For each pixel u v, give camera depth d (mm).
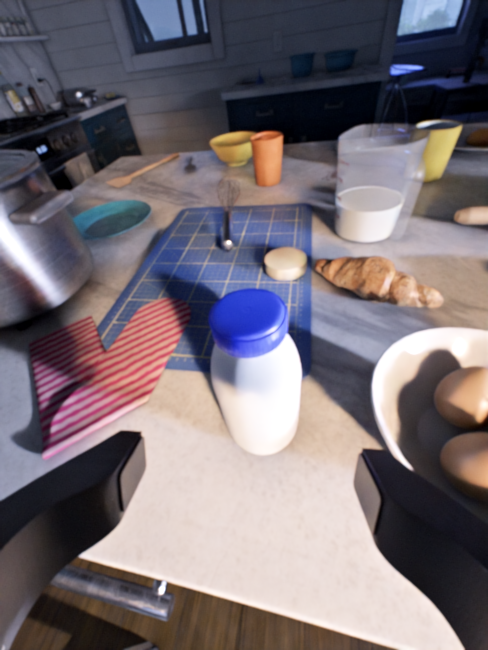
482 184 573
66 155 2007
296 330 353
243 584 198
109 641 829
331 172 719
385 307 367
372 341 331
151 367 336
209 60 2303
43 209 348
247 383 168
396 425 243
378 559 199
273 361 167
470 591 66
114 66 2469
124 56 2391
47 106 2527
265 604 190
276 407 183
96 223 653
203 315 393
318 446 256
